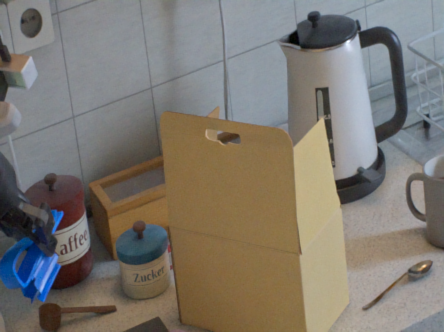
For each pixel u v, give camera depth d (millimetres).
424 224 2070
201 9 2269
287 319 1821
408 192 2029
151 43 2242
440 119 2372
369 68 2457
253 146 1765
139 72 2246
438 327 1874
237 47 2319
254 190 1783
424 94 2453
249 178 1783
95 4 2178
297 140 2177
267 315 1840
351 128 2145
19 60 1580
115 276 2088
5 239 2203
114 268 2109
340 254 1877
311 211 1797
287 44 2145
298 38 2206
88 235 2100
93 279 2091
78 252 2073
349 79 2129
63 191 2065
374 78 2468
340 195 2156
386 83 2474
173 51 2265
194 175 1837
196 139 1818
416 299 1899
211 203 1833
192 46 2279
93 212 2196
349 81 2129
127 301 2020
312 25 2152
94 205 2177
